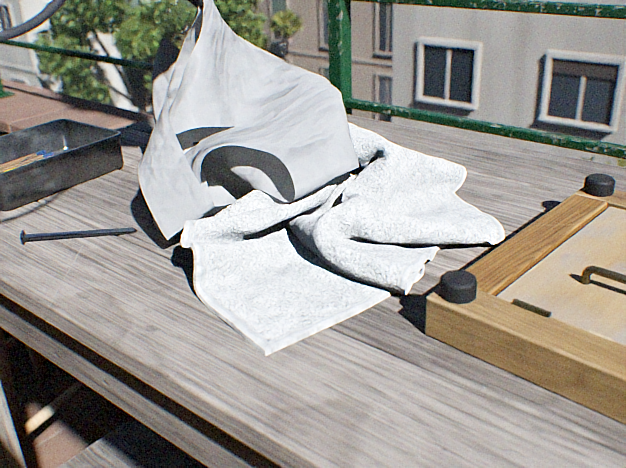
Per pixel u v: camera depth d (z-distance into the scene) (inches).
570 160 28.63
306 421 14.85
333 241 19.67
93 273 21.27
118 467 36.24
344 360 16.77
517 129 35.96
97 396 61.00
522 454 13.74
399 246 21.45
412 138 32.02
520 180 26.85
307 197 22.30
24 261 22.17
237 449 17.02
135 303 19.55
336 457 13.85
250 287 19.74
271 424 14.80
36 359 61.65
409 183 24.11
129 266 21.59
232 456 17.32
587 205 21.66
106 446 37.69
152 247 22.77
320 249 19.96
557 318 16.15
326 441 14.27
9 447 32.39
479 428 14.45
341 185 23.93
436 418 14.78
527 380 15.77
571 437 14.12
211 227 20.41
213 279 19.89
